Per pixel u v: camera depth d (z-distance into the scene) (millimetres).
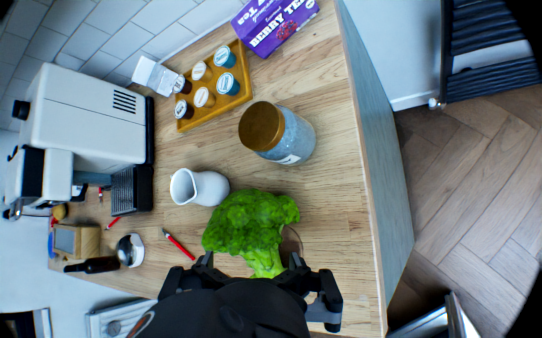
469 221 968
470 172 987
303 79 448
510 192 893
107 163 601
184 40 637
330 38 428
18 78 684
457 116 1036
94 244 776
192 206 567
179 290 192
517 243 853
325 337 1233
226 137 534
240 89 521
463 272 953
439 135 1070
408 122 1150
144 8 519
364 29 648
